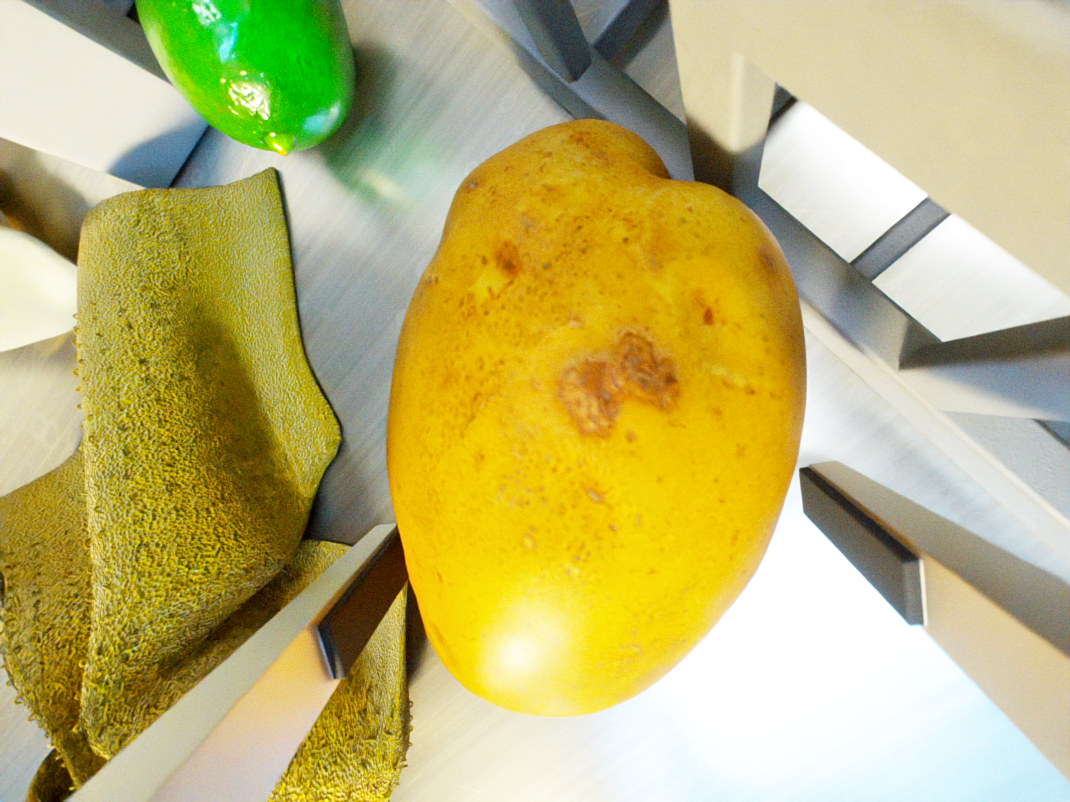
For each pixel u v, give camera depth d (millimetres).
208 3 121
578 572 65
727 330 67
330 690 72
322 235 173
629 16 122
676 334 65
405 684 136
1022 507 94
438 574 72
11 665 144
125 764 51
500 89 148
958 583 54
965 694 108
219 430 159
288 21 128
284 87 133
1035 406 61
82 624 154
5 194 243
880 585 67
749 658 123
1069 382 51
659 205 70
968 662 55
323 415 170
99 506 134
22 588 167
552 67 118
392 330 162
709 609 73
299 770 126
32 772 234
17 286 201
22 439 240
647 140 110
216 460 153
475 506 67
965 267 107
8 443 244
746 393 66
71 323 219
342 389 170
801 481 90
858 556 72
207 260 180
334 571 85
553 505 64
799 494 119
